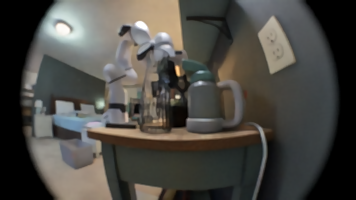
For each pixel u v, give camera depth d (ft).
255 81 0.744
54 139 4.422
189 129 0.690
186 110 1.008
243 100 0.606
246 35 0.756
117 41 6.051
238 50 0.974
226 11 1.014
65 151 2.577
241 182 0.531
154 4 3.677
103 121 1.718
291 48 0.323
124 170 0.611
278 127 0.477
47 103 4.944
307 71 0.257
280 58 0.418
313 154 0.194
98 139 0.557
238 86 0.629
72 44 4.782
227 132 0.597
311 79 0.239
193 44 1.846
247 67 0.849
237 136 0.496
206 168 0.574
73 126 4.672
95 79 11.903
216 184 0.547
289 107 0.395
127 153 0.629
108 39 5.609
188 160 0.592
